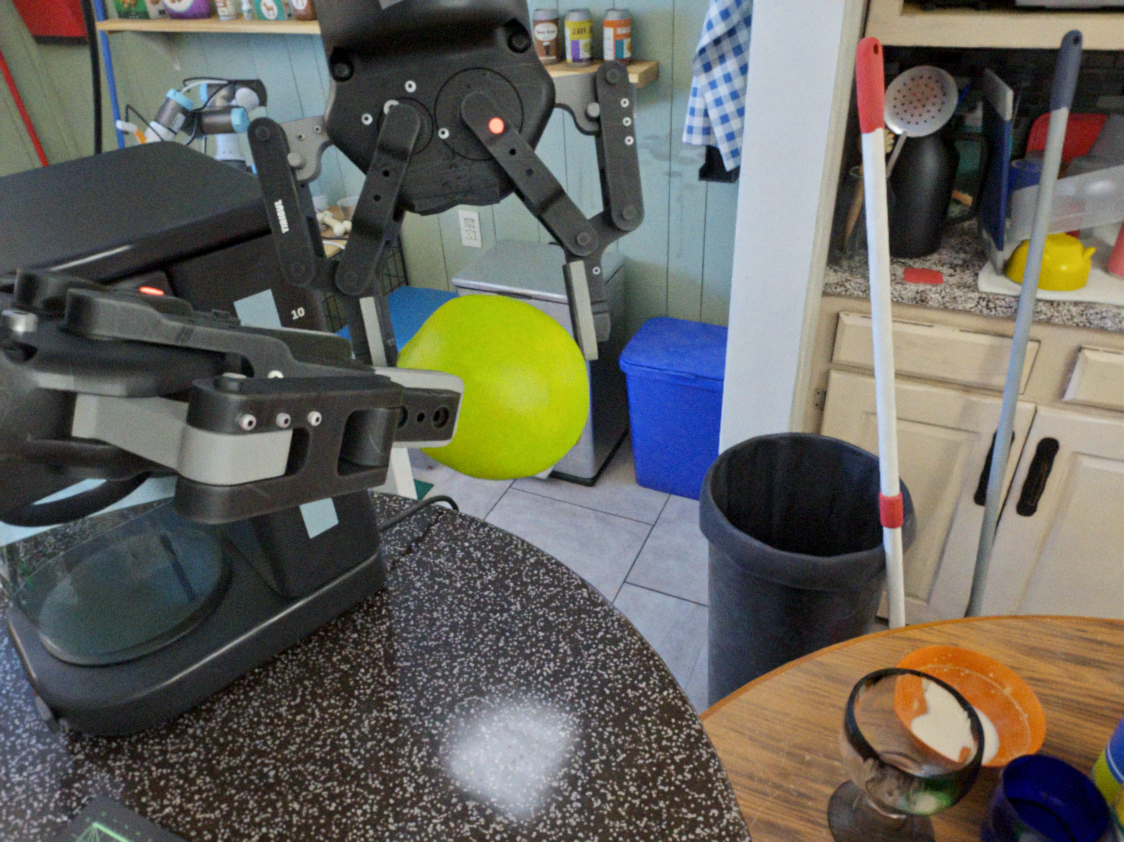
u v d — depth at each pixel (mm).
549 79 284
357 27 258
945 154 1358
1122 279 1323
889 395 1104
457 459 277
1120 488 1404
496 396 263
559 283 2091
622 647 568
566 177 2240
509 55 280
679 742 504
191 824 479
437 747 511
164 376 158
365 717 533
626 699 532
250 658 554
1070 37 1139
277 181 281
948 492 1555
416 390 219
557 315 2078
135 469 175
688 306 2296
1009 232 1378
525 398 266
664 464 2267
